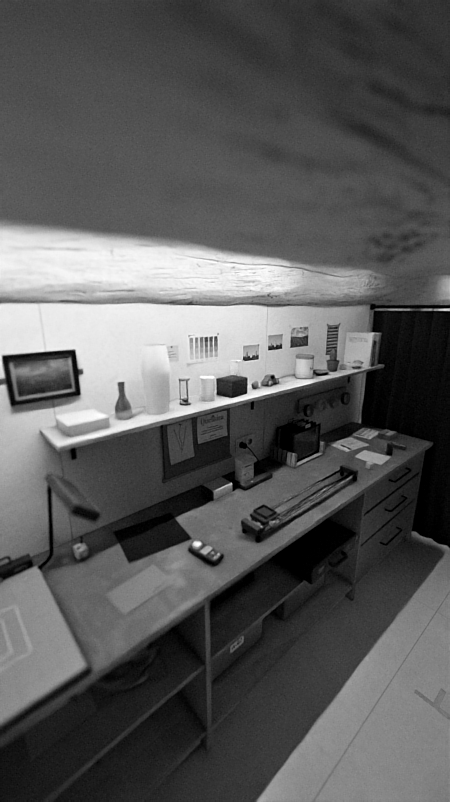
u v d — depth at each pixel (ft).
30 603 3.791
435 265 4.007
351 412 9.664
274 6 1.244
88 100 1.046
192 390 5.842
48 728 3.818
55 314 4.226
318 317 7.747
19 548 4.520
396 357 8.837
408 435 8.922
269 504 5.734
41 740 3.716
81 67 0.975
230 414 6.554
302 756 4.841
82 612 3.759
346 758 4.821
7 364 3.954
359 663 6.059
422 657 6.163
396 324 8.667
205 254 5.172
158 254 4.695
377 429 9.101
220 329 5.969
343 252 2.723
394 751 4.896
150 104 1.126
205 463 6.284
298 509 5.375
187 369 5.685
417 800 4.431
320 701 5.492
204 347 5.817
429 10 1.842
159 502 5.813
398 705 5.441
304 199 1.878
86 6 0.911
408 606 7.181
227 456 6.614
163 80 1.107
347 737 5.047
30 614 3.657
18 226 1.553
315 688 5.673
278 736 5.059
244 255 2.357
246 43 1.214
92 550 4.696
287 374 7.440
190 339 5.598
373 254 2.938
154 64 1.068
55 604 3.774
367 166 1.866
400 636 6.543
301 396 7.944
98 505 5.134
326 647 6.336
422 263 3.737
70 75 0.974
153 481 5.699
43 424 4.396
